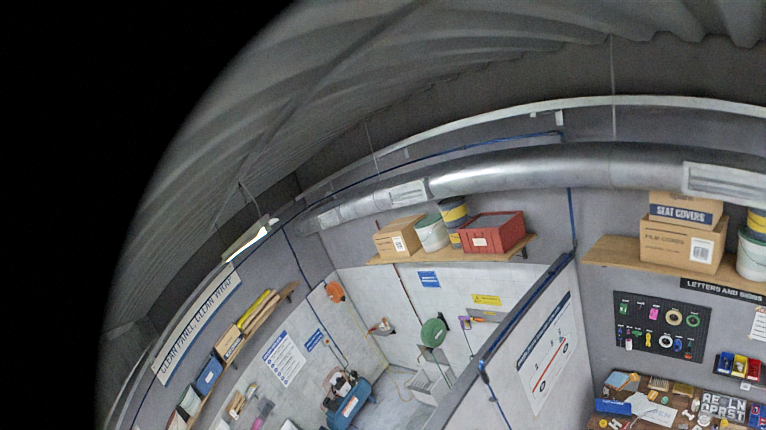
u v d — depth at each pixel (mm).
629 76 1252
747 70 1054
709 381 3132
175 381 1105
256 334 2278
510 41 807
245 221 1519
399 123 1579
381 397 4457
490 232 2033
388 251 2336
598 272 2529
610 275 2522
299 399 3212
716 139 1474
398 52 433
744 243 1709
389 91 925
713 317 2554
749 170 1093
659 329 2804
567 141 1691
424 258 2291
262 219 670
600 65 1211
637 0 417
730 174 1132
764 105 1204
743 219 1847
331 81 330
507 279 2822
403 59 492
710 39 946
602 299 2740
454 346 3910
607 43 1075
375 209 1693
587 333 3110
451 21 367
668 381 3279
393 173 2007
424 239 2232
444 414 1574
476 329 3520
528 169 1349
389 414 4259
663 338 2870
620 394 3197
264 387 2572
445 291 3146
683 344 2855
